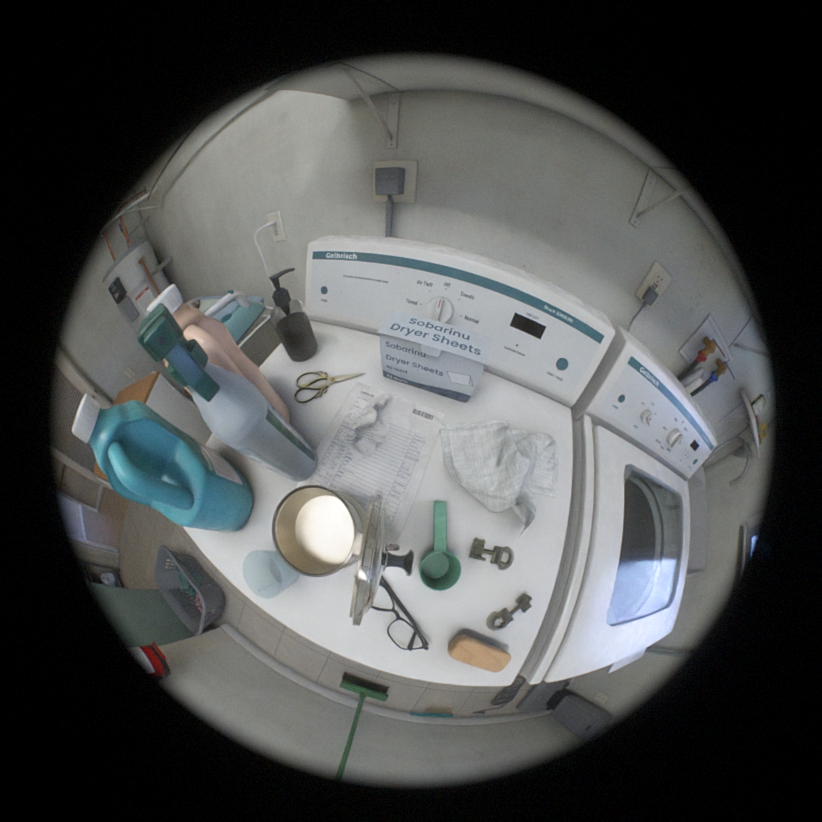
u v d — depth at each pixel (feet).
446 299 1.083
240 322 1.539
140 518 2.232
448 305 1.082
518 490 0.841
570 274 1.066
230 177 0.656
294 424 1.041
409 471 0.969
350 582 0.711
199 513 0.472
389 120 0.423
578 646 0.458
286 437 0.646
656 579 0.710
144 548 1.864
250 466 0.904
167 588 1.379
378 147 0.655
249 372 0.724
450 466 0.973
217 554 0.648
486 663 0.457
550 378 1.178
